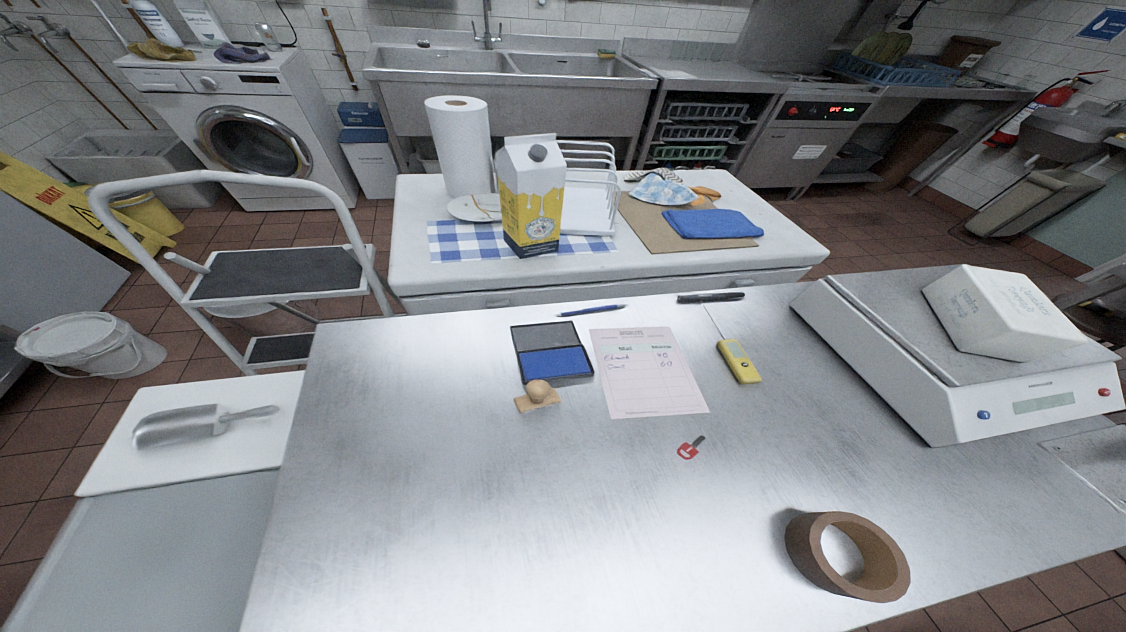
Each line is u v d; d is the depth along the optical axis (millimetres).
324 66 1980
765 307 691
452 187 866
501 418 490
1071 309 1384
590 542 395
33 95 1795
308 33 1847
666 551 395
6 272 1260
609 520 412
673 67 2058
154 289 1667
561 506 419
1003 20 2402
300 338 1004
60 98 1898
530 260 739
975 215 2709
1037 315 460
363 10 1807
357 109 2058
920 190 3009
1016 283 507
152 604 587
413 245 745
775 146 2290
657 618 354
